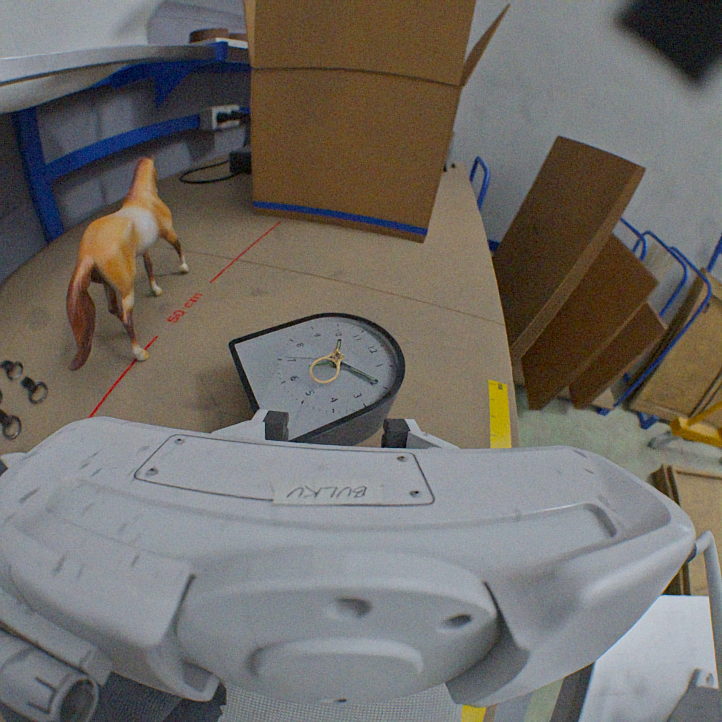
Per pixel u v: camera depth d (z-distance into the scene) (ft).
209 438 0.286
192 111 2.286
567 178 2.647
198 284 1.096
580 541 0.178
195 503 0.192
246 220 1.539
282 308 1.046
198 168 2.292
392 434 0.430
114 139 1.499
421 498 0.232
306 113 1.156
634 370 5.676
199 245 1.311
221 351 0.879
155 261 1.191
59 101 0.948
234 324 0.965
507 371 0.963
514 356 3.264
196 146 2.605
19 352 0.733
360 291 1.167
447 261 1.442
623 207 1.788
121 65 0.691
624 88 2.249
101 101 1.285
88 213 1.707
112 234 0.586
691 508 2.870
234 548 0.167
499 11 2.150
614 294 3.037
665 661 0.358
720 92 1.346
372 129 1.174
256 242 1.363
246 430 0.379
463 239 1.678
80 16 0.354
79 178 1.478
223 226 1.470
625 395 4.209
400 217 1.470
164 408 0.717
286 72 1.011
